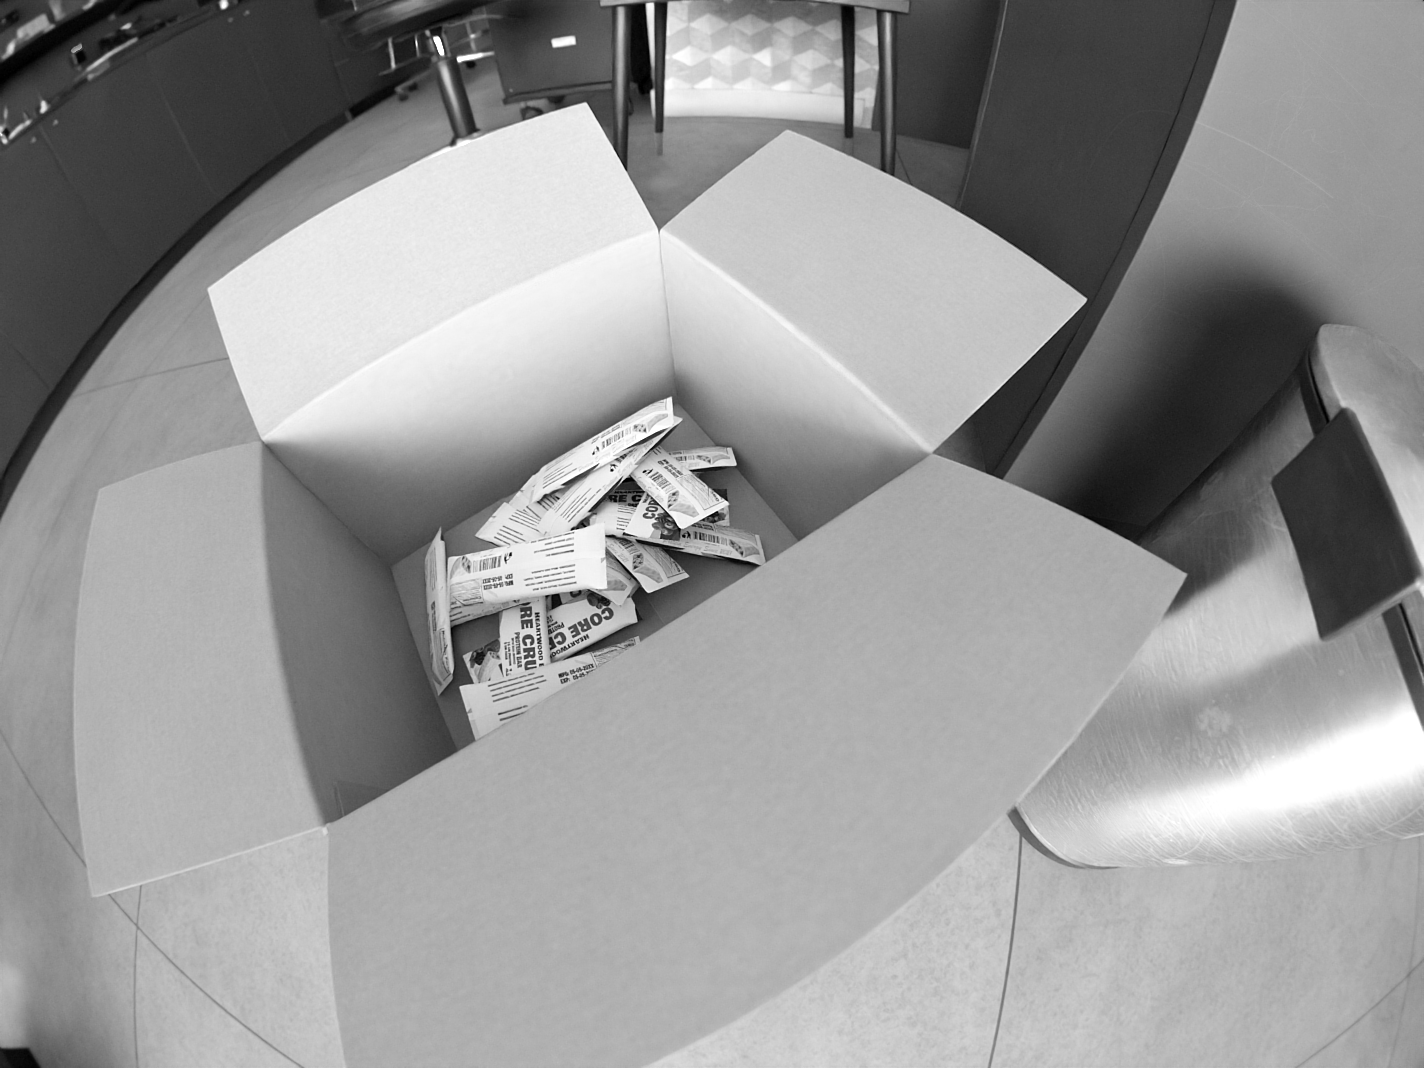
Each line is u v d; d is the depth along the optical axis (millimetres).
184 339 825
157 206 978
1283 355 197
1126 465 339
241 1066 217
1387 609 67
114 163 708
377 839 165
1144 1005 237
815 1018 285
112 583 185
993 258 260
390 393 347
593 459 424
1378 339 86
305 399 304
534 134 330
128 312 1040
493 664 397
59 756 355
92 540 191
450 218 321
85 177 618
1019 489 210
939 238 277
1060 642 147
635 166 912
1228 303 191
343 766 223
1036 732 129
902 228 288
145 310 1029
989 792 122
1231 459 168
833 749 149
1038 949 288
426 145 1210
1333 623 89
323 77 1468
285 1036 249
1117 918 286
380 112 1757
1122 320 235
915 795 129
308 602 277
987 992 278
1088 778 246
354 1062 91
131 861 116
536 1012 105
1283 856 124
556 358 421
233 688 194
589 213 355
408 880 147
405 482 418
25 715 377
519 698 354
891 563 202
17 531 601
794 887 120
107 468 636
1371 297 121
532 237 344
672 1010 101
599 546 341
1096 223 231
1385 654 68
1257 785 127
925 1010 278
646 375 499
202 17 709
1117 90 170
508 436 454
